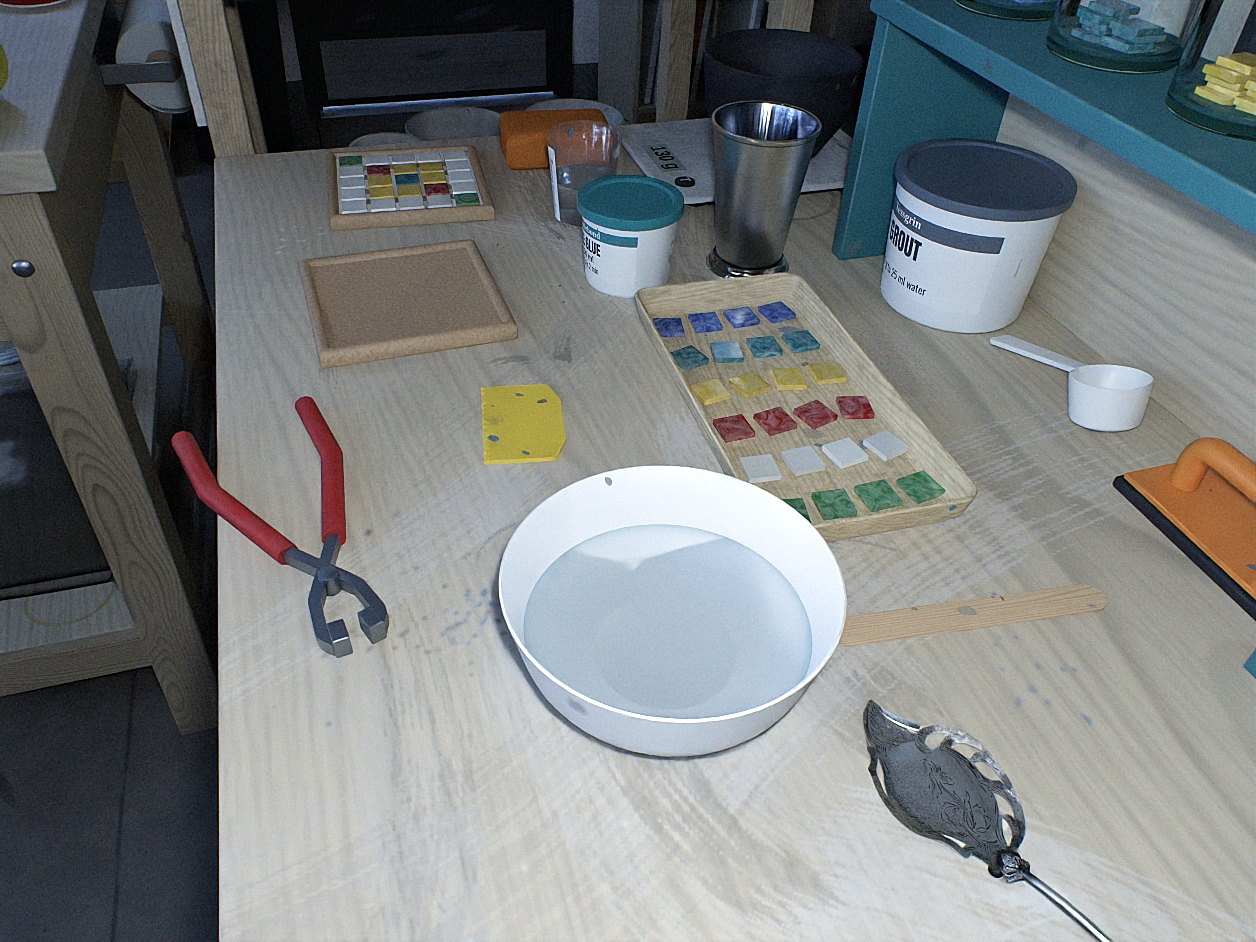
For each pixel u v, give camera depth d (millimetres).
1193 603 514
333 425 600
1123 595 517
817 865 395
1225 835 413
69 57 960
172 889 1144
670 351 670
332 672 458
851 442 595
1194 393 624
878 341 699
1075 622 501
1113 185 658
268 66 2539
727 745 395
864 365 644
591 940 368
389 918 372
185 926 1112
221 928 367
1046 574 526
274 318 690
